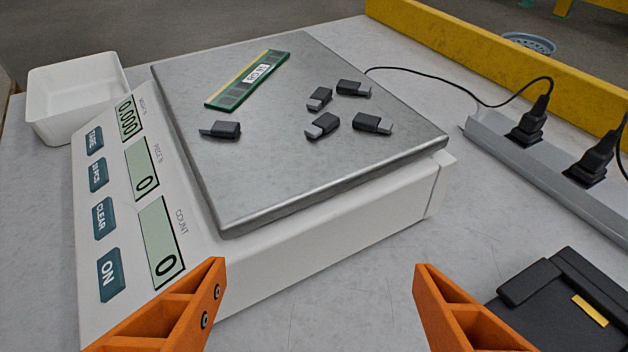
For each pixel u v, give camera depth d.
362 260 0.331
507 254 0.333
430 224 0.361
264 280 0.271
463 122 0.492
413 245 0.342
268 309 0.297
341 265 0.327
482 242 0.343
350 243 0.304
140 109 0.388
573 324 0.255
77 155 0.384
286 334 0.281
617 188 0.350
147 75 0.611
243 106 0.335
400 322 0.287
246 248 0.243
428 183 0.308
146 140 0.347
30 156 0.452
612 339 0.246
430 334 0.082
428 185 0.310
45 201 0.393
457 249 0.338
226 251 0.241
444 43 0.638
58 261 0.334
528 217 0.365
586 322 0.256
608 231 0.340
